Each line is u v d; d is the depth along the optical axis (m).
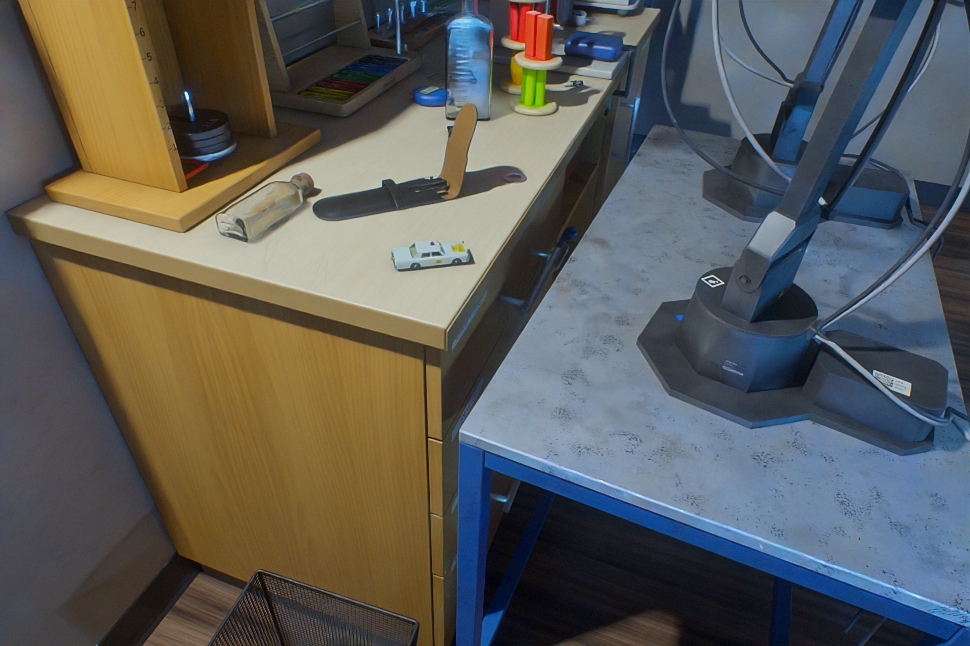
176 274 0.707
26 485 0.874
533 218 0.913
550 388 0.665
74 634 1.024
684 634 1.230
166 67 0.864
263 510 0.993
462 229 0.760
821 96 2.635
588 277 0.832
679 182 1.068
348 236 0.737
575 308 0.777
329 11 1.270
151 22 0.824
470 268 0.694
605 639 1.216
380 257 0.705
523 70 1.054
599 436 0.615
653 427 0.627
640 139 2.995
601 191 1.602
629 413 0.641
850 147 2.708
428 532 0.862
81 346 0.894
